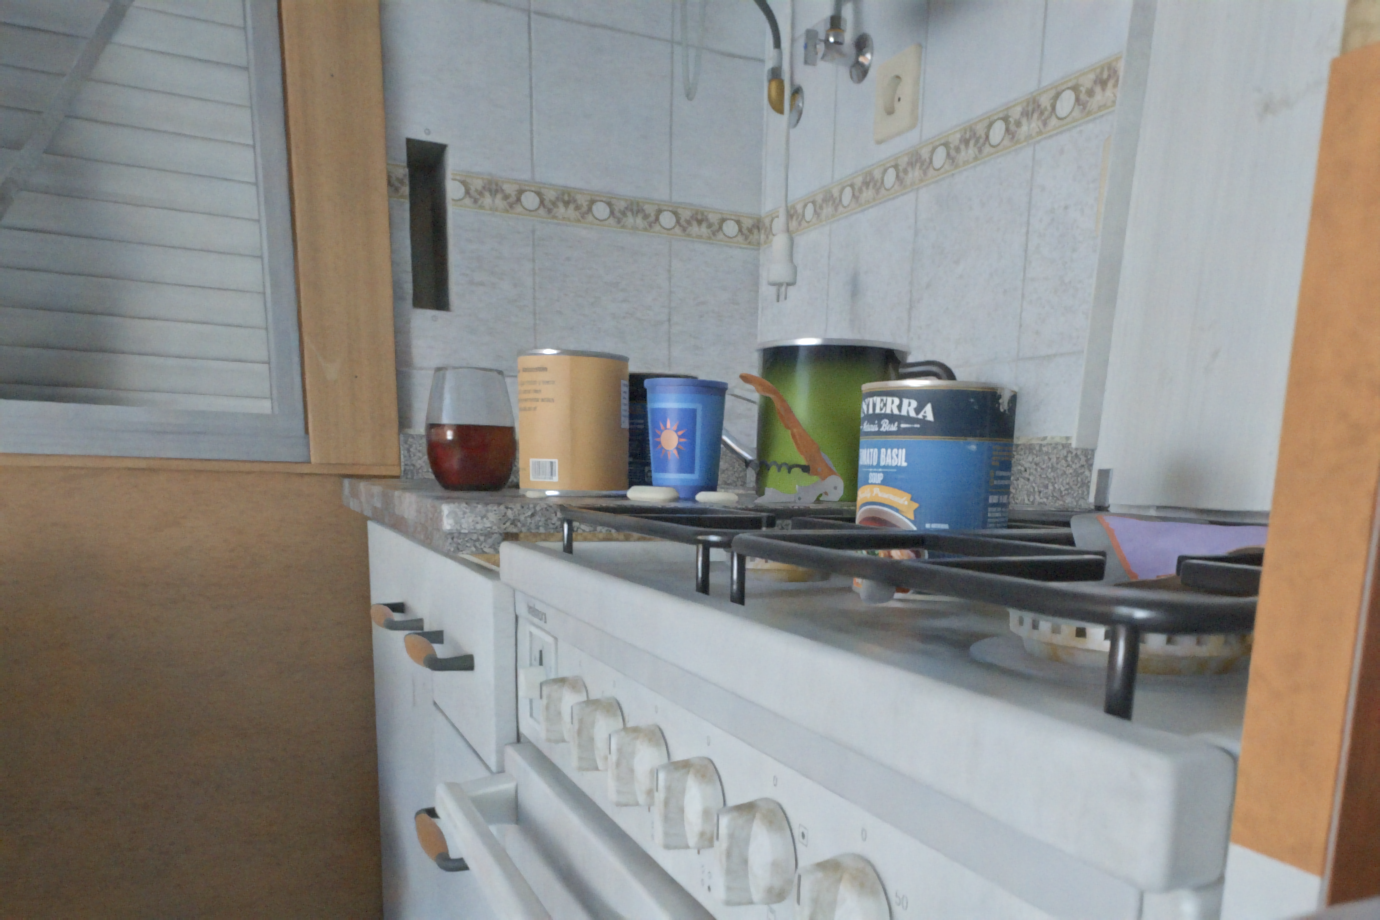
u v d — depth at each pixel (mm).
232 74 1402
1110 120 964
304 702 1432
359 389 1378
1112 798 227
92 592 1305
